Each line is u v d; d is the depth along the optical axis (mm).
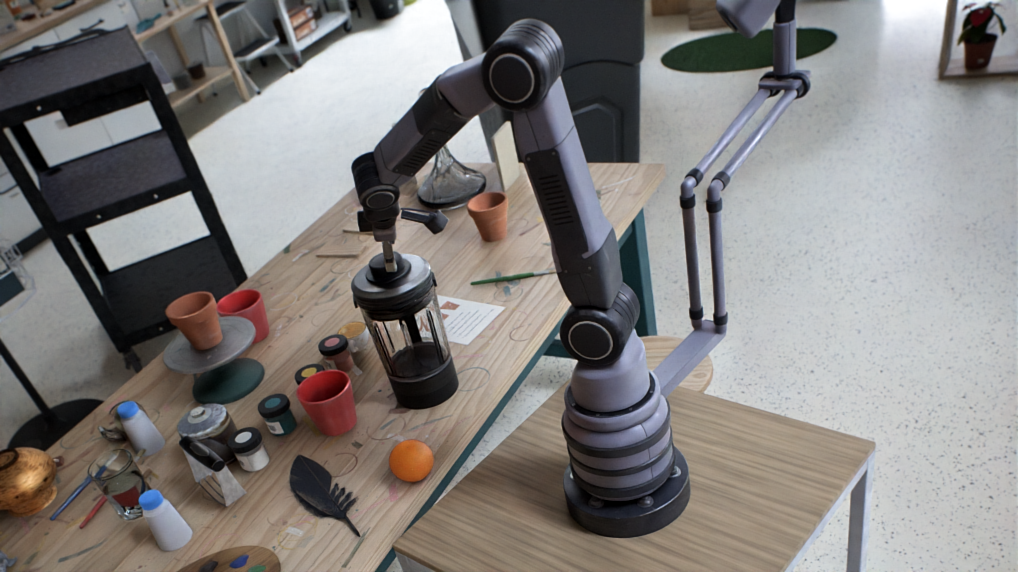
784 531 1387
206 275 3809
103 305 3441
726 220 3616
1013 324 2781
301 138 5383
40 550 1724
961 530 2252
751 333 3031
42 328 4214
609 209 2251
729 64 4788
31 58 3476
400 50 6259
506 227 2252
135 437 1852
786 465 1489
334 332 2094
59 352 4001
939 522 2284
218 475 1621
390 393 1862
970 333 2792
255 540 1612
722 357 2968
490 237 2244
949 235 3203
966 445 2456
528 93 1062
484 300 2056
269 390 1969
